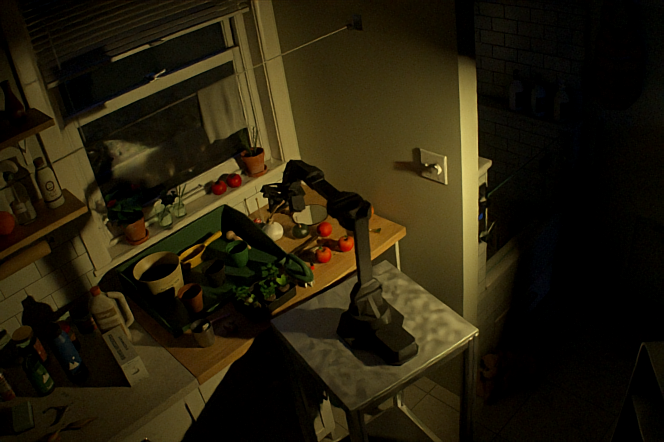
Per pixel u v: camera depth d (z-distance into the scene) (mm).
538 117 2830
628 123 2565
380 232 2318
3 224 1649
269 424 2181
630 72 2390
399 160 2196
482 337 2704
